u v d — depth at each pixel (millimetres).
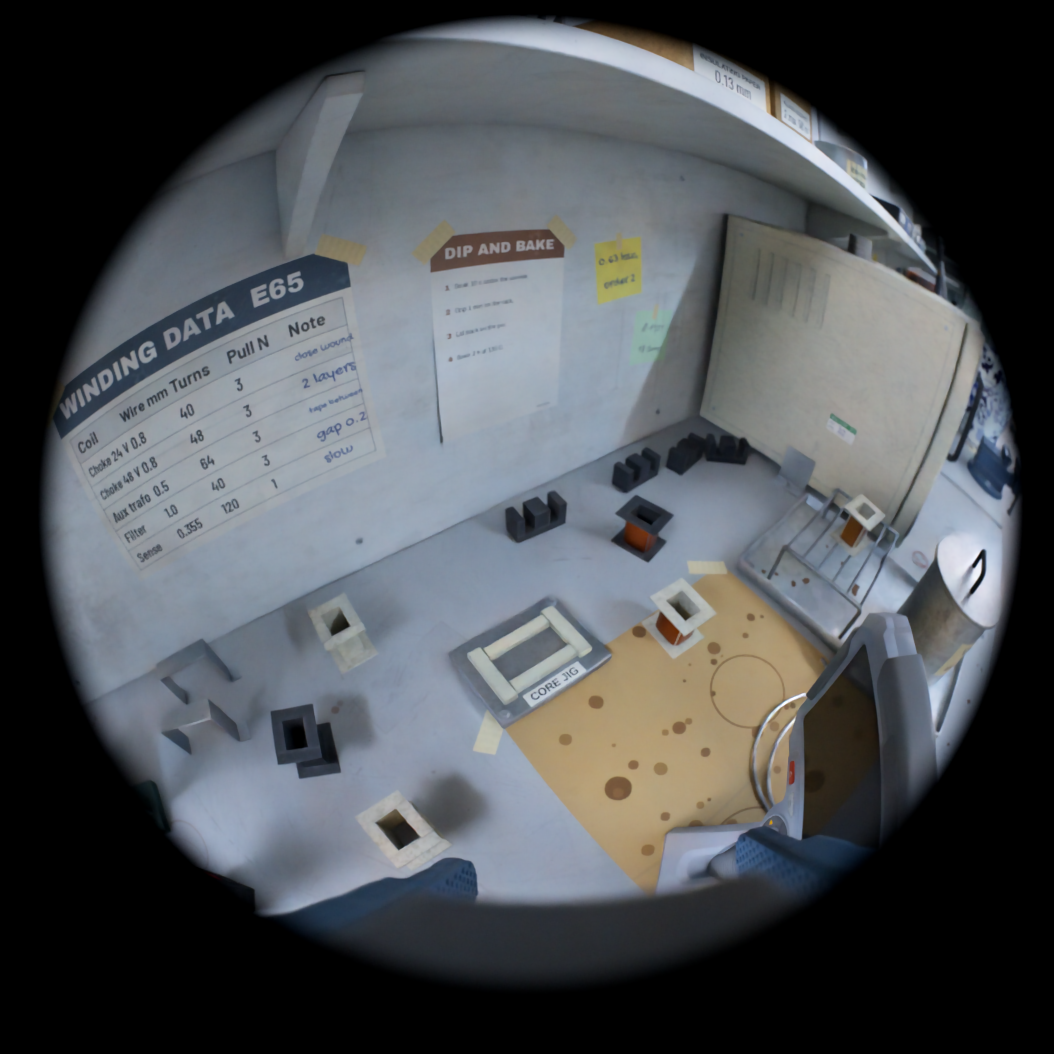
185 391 268
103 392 210
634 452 655
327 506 420
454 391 437
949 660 282
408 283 345
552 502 534
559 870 256
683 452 601
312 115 110
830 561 481
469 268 369
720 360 627
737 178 476
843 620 413
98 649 285
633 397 614
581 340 500
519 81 141
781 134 177
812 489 595
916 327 334
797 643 402
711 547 513
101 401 212
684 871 222
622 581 478
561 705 372
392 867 250
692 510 561
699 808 287
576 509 564
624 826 283
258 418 325
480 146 294
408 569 491
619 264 463
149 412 252
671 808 291
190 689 346
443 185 303
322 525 427
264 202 225
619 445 656
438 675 394
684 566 492
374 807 258
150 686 335
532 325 447
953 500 578
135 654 328
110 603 285
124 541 277
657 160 395
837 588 379
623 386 589
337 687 377
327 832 266
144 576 306
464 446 487
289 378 326
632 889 238
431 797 304
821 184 307
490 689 375
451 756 334
